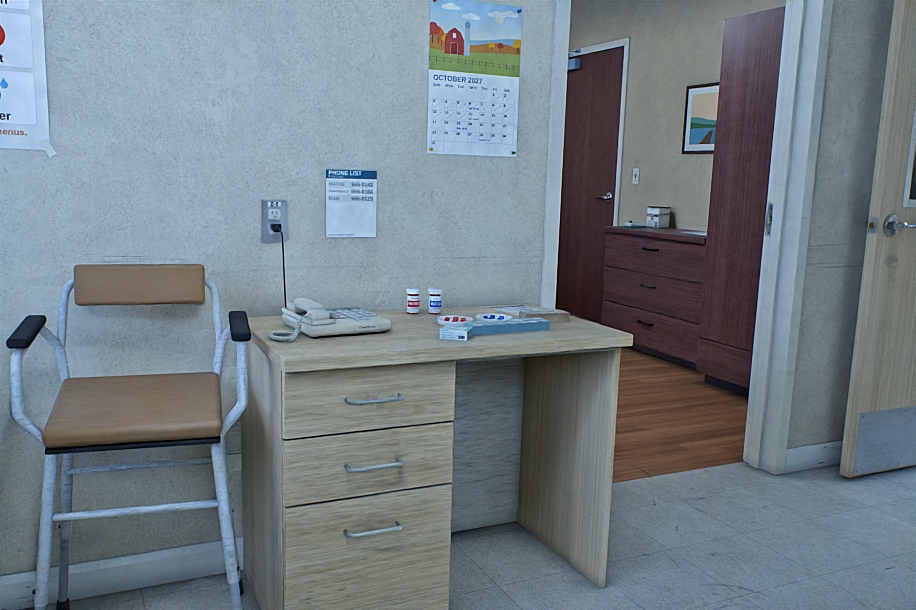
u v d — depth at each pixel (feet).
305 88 7.172
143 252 6.824
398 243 7.794
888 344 10.296
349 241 7.580
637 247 17.318
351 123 7.401
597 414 7.385
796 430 10.622
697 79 17.570
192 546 7.406
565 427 7.885
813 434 10.776
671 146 18.425
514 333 6.844
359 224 7.581
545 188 8.390
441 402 6.362
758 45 13.419
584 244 21.684
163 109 6.705
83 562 7.035
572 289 22.308
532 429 8.465
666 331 16.590
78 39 6.358
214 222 7.030
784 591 7.524
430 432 6.365
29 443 6.693
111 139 6.576
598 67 20.753
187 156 6.846
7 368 6.530
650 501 9.537
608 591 7.426
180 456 7.241
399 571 6.455
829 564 8.088
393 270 7.818
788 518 9.171
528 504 8.615
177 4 6.619
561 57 8.170
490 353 6.384
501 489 8.690
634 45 19.455
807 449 10.733
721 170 14.310
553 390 8.054
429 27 7.567
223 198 7.029
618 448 11.382
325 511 6.093
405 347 6.166
